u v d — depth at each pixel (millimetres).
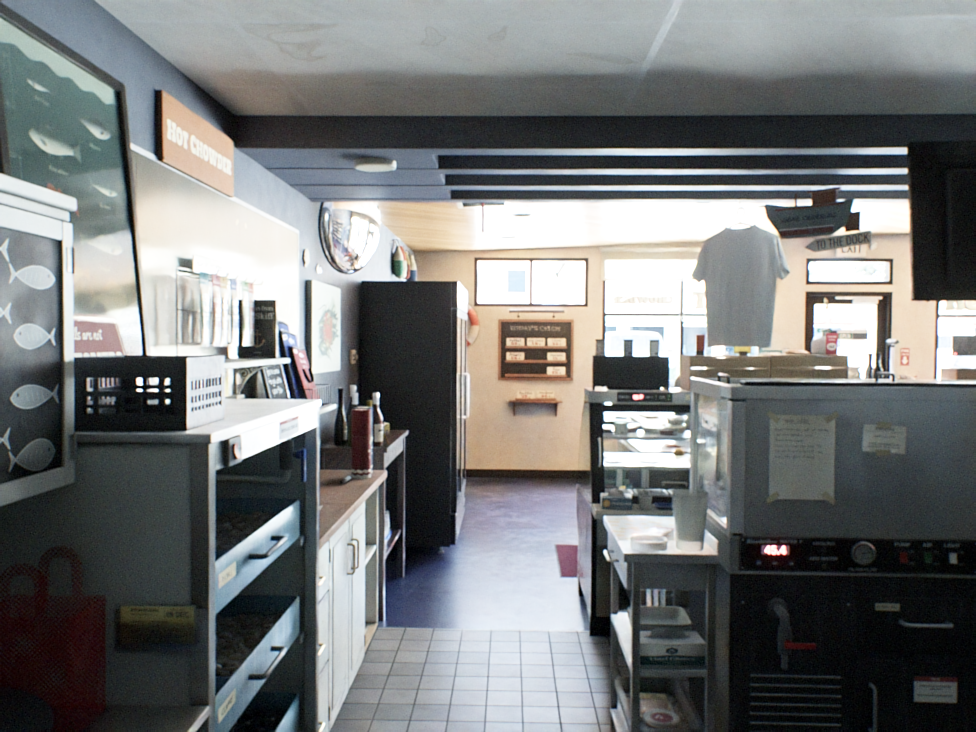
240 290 3469
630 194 4552
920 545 2645
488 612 4891
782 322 9564
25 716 1293
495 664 4107
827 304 9546
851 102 3165
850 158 3731
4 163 1777
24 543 1605
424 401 6147
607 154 3458
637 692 2693
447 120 3373
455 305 6131
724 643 2736
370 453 4097
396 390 6150
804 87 2980
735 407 2649
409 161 3631
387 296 6130
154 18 2384
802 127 3339
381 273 7251
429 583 5465
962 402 2633
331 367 5077
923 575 2651
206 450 1581
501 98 3126
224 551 1988
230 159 3283
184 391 1620
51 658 1611
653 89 3006
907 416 2638
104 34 2317
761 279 4505
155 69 2644
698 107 3234
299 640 2425
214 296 2848
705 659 2705
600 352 4678
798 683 2676
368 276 6590
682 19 2358
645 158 3753
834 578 2662
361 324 6142
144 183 2562
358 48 2606
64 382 1512
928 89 3006
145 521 1598
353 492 3702
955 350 9564
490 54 2650
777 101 3152
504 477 9700
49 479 1465
